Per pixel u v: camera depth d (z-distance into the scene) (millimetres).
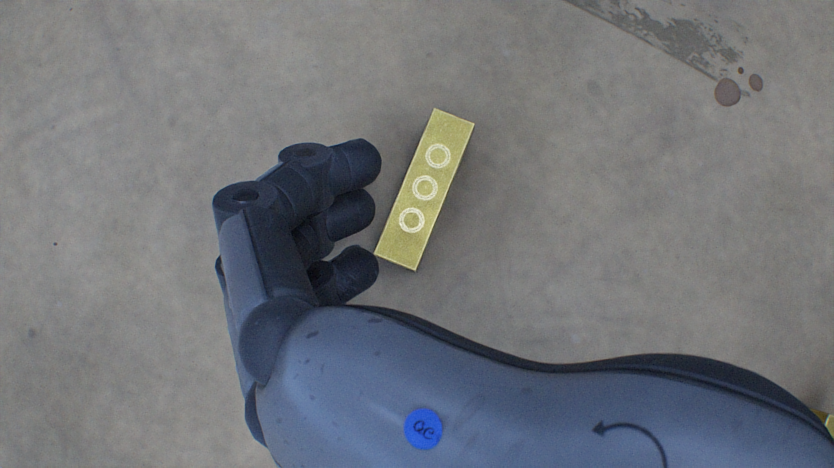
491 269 245
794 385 241
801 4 256
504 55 253
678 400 76
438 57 253
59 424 239
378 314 102
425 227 221
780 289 245
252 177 249
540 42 254
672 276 245
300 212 156
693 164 249
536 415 84
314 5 255
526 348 243
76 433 239
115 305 244
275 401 105
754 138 250
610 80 252
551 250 246
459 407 89
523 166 249
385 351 96
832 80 253
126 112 251
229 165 249
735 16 255
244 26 254
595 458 76
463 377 92
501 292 245
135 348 242
